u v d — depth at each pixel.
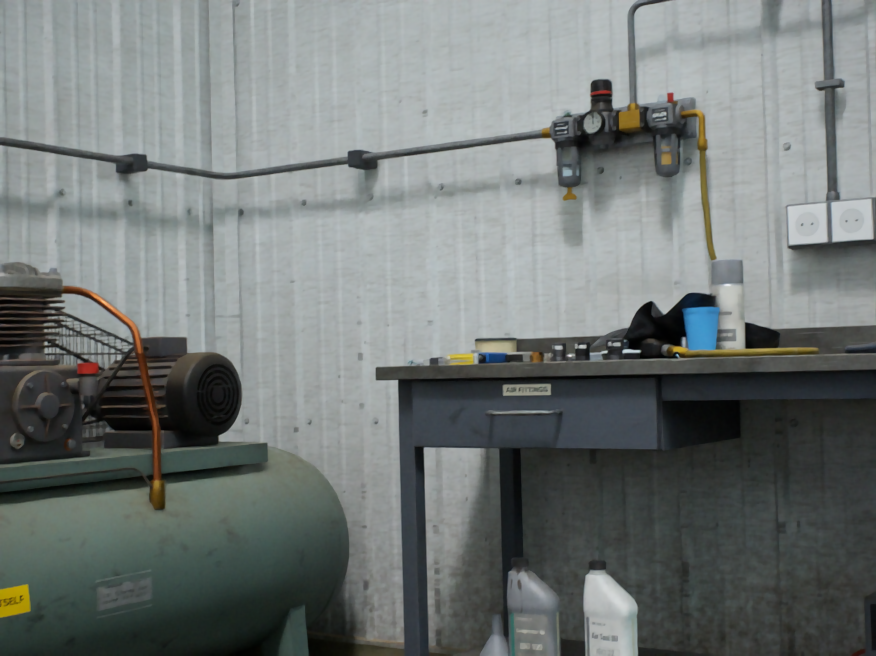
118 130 3.437
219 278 3.728
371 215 3.496
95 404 3.053
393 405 3.453
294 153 3.631
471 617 3.315
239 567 2.937
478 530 3.306
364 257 3.502
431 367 2.707
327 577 3.220
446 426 2.715
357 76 3.509
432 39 3.392
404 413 2.792
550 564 3.192
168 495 2.861
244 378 3.741
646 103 3.011
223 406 3.046
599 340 2.731
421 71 3.388
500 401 2.644
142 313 3.500
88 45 3.373
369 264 3.499
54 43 3.255
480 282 3.302
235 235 3.734
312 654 3.569
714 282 2.665
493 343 3.015
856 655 2.631
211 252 3.736
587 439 2.536
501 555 3.269
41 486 2.590
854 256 2.792
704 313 2.569
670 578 3.019
